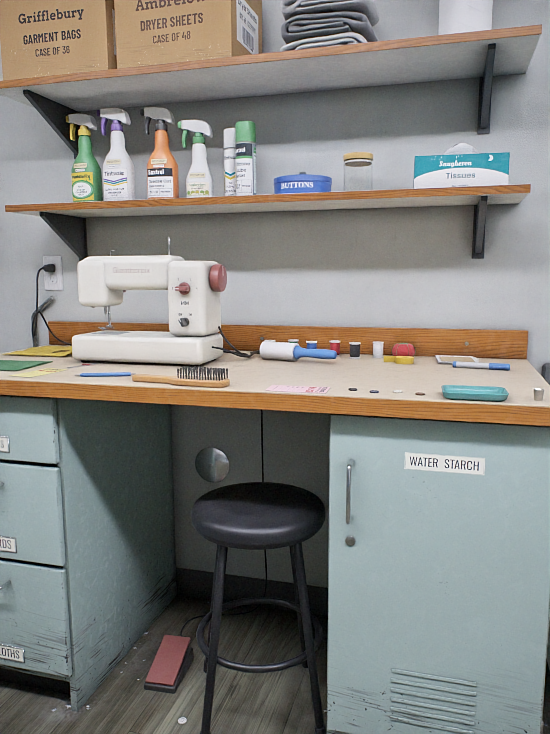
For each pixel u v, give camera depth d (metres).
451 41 1.390
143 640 1.866
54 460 1.444
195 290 1.563
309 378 1.403
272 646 1.833
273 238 1.855
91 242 2.022
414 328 1.764
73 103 1.872
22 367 1.560
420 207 1.728
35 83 1.683
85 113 1.961
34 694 1.628
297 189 1.617
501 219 1.676
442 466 1.199
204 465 2.023
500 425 1.159
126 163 1.766
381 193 1.518
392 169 1.734
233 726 1.510
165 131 1.768
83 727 1.508
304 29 1.537
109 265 1.635
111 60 1.663
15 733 1.490
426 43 1.404
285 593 2.016
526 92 1.615
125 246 1.991
